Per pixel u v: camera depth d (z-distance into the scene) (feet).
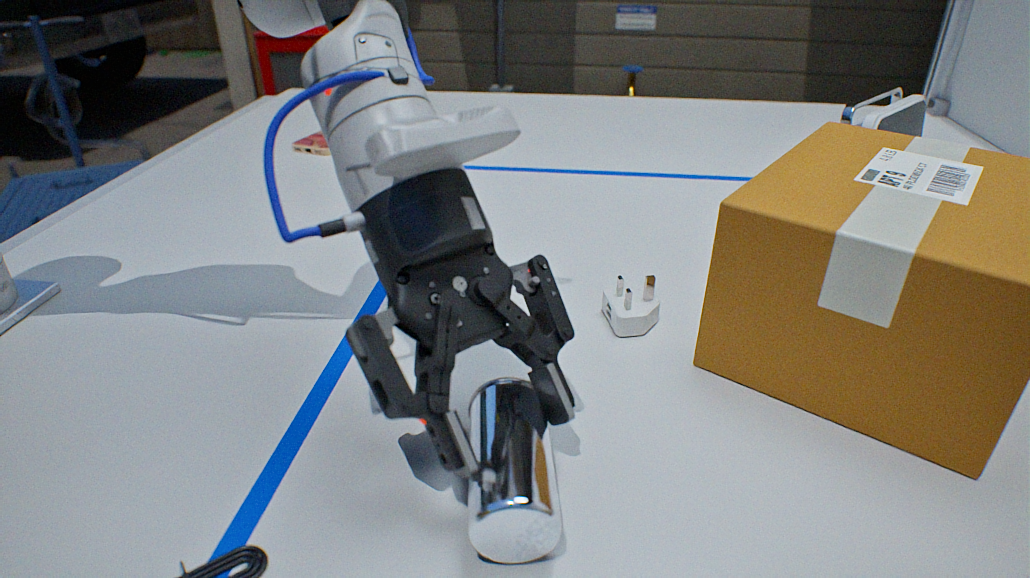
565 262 2.165
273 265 2.157
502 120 1.165
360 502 1.284
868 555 1.164
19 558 1.160
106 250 2.263
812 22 6.300
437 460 1.384
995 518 1.229
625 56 6.739
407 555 1.176
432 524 1.237
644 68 6.773
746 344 1.539
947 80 3.732
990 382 1.221
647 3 6.455
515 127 1.183
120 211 2.566
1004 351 1.184
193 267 2.148
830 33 6.323
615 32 6.635
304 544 1.196
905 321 1.281
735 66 6.620
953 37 3.634
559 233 2.361
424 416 1.166
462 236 1.194
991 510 1.246
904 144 1.799
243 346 1.751
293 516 1.253
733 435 1.444
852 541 1.192
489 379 1.624
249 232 2.383
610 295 1.843
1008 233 1.291
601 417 1.500
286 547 1.190
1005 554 1.157
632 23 6.559
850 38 6.316
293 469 1.361
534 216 2.494
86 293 2.002
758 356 1.531
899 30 6.209
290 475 1.346
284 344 1.759
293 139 3.374
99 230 2.410
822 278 1.357
